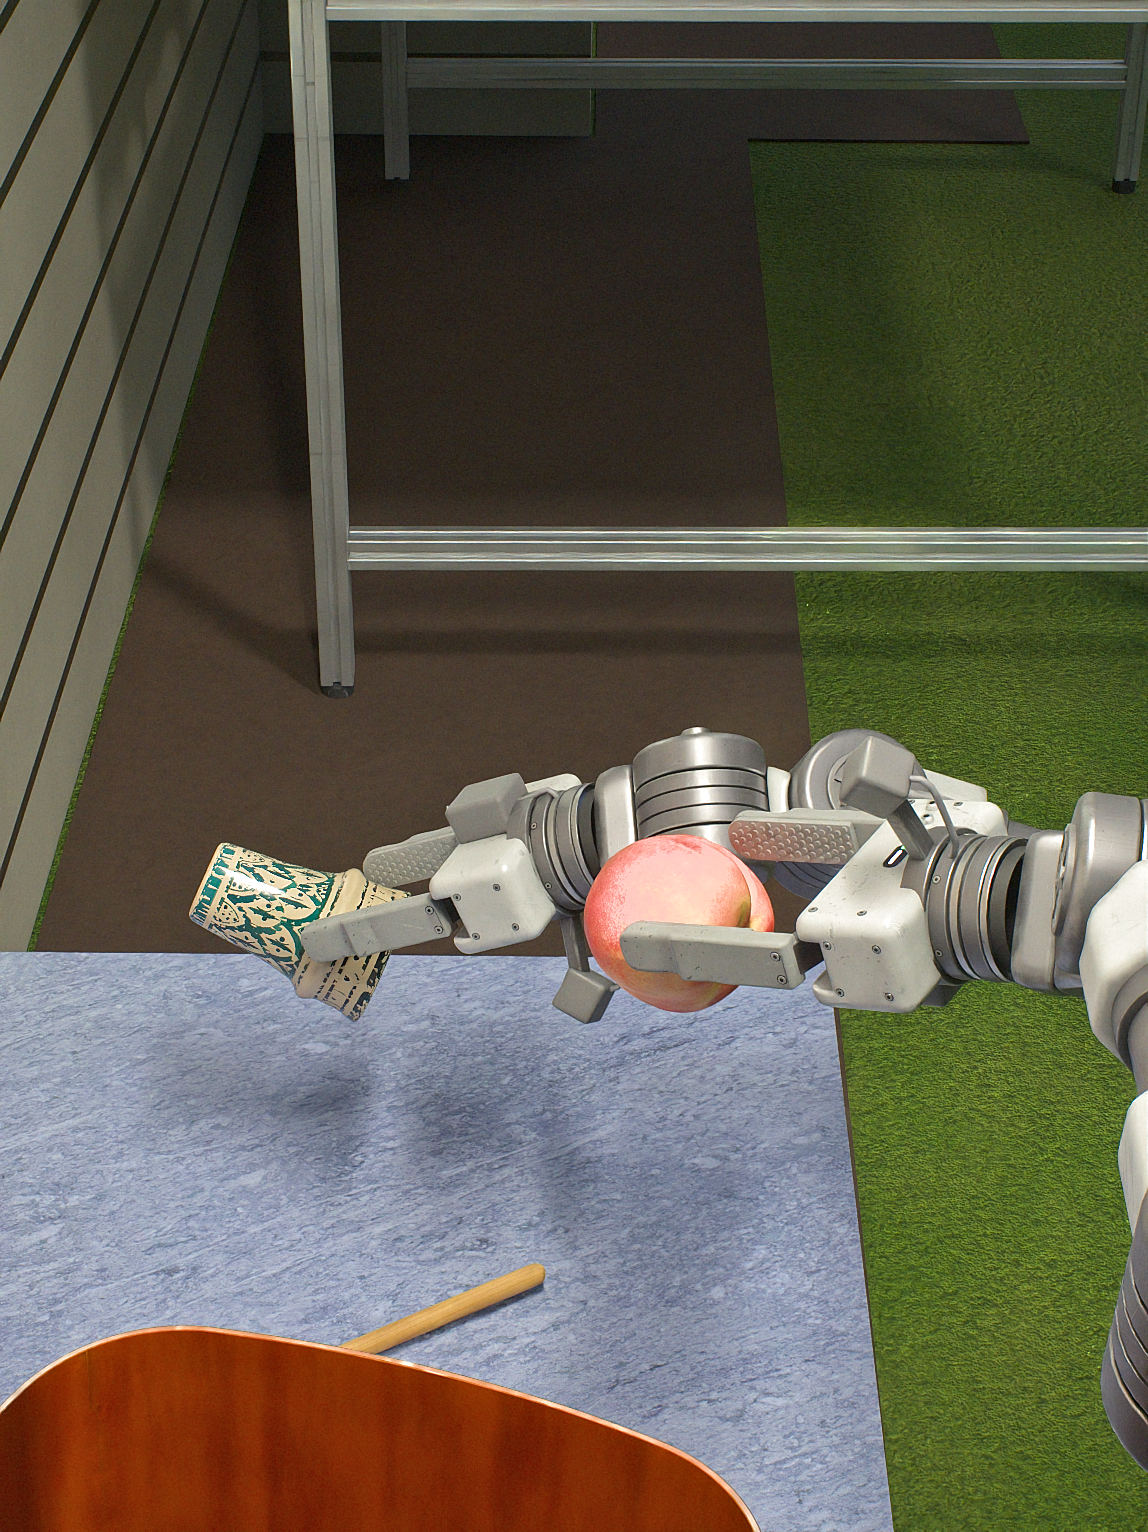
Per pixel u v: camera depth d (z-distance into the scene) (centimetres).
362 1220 165.9
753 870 145.6
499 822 150.7
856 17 302.2
